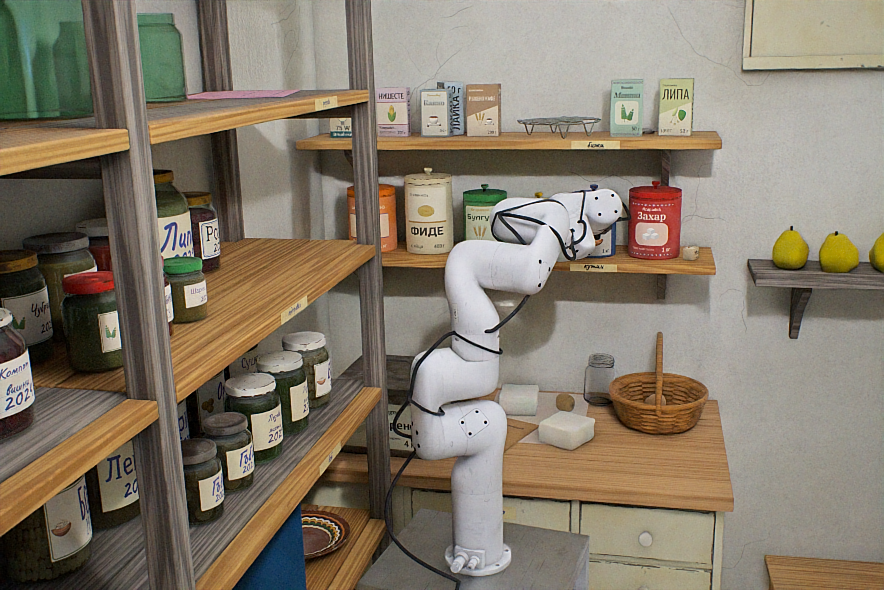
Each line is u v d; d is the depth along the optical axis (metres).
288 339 1.813
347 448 2.194
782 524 2.520
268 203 2.207
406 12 2.394
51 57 1.400
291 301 1.448
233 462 1.464
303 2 2.384
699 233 2.374
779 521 2.519
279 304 1.433
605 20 2.295
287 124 2.306
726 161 2.317
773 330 2.395
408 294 2.585
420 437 1.645
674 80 2.173
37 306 1.166
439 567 1.747
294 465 1.579
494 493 1.703
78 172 1.003
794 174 2.290
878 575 2.399
